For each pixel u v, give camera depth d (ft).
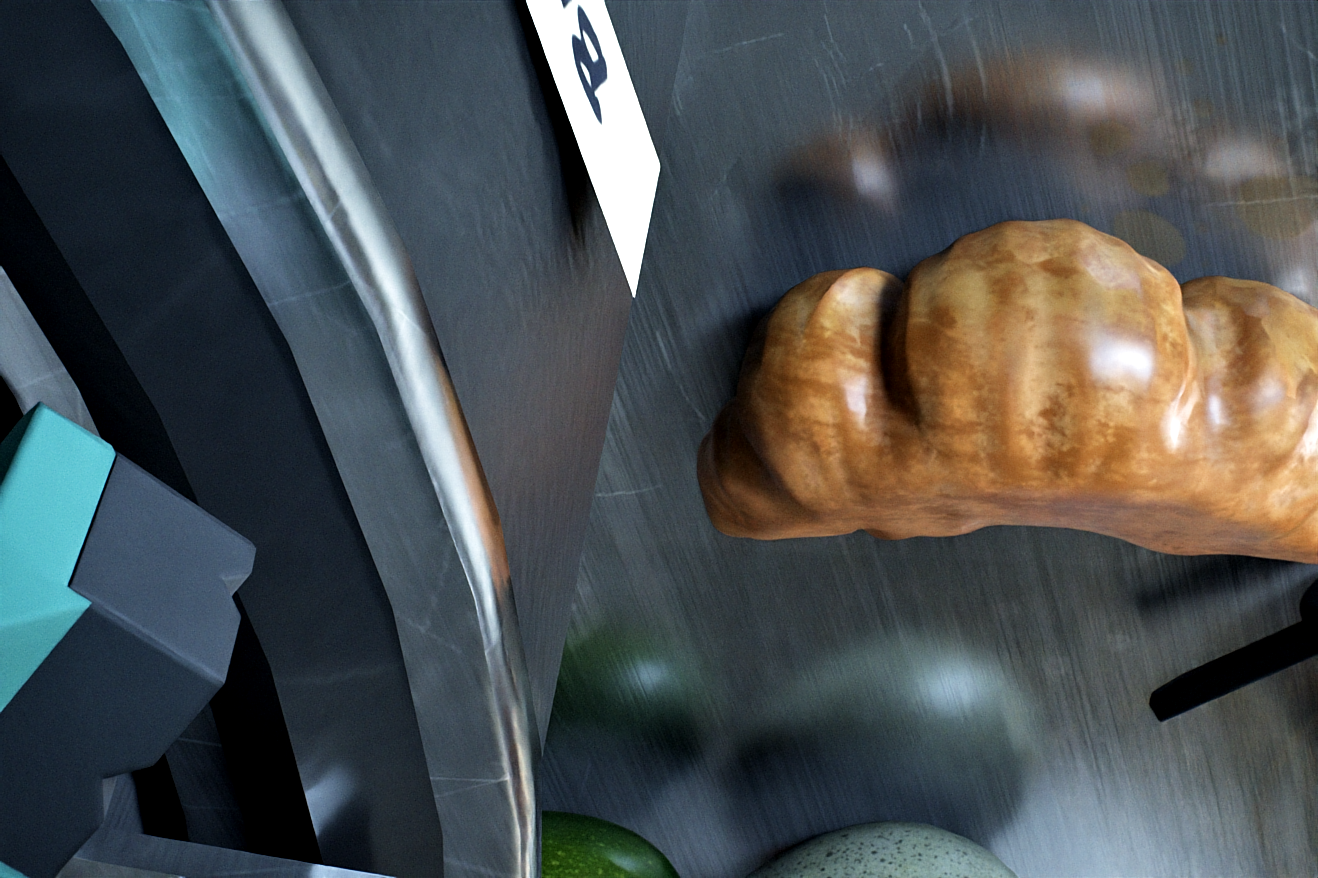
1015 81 1.310
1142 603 1.533
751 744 1.644
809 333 1.285
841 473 1.281
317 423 0.454
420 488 0.462
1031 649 1.566
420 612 0.482
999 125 1.328
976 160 1.343
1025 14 1.285
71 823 0.387
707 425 1.477
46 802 0.384
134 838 0.501
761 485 1.330
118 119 0.412
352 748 0.495
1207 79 1.299
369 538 0.471
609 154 0.669
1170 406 1.219
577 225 0.669
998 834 1.676
